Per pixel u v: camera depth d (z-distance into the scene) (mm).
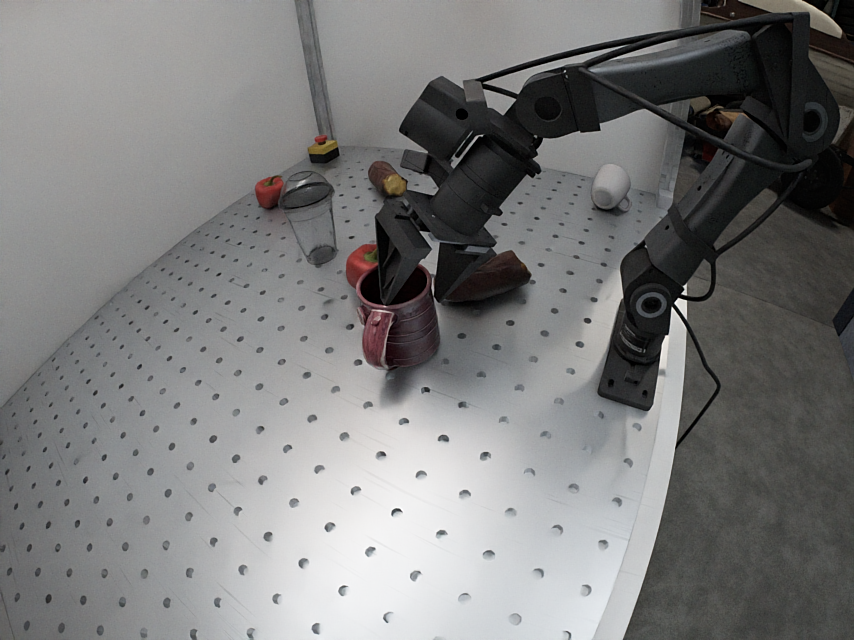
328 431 440
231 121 867
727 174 274
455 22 770
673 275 362
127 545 320
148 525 338
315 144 1100
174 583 289
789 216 2459
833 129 183
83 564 284
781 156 231
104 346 585
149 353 560
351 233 763
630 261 411
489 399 457
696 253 334
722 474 1092
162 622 253
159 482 384
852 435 1014
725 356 1488
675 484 1115
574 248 667
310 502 374
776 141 227
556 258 649
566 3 620
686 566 888
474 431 427
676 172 723
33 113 409
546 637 251
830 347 1390
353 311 592
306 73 1021
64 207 539
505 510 355
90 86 492
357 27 883
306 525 353
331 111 1136
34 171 453
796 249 2079
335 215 830
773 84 189
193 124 768
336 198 896
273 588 299
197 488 381
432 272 645
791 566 757
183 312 634
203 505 365
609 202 737
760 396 1292
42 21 347
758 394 1302
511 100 858
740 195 275
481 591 294
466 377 484
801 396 1234
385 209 392
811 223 2373
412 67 912
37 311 532
